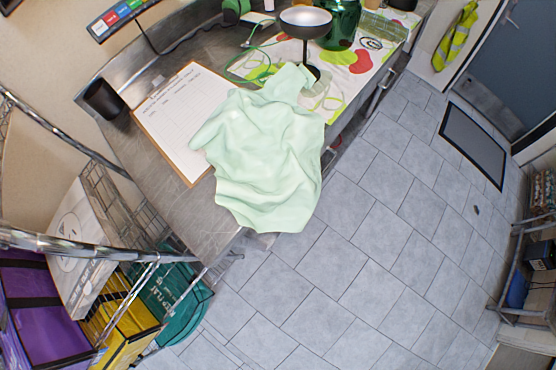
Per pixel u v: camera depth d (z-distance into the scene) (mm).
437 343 860
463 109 1408
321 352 947
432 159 1272
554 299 312
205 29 531
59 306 309
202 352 979
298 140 329
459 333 850
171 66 476
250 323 1036
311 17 312
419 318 945
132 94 457
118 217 775
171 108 411
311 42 459
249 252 1173
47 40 201
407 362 851
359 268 1094
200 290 906
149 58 483
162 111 412
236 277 1130
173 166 363
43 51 209
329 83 404
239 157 331
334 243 1154
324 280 1090
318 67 423
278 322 1029
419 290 1005
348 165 1302
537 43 435
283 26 282
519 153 1112
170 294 969
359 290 1052
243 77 427
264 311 1056
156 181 359
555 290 334
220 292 1105
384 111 1427
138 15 337
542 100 679
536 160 954
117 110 423
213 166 358
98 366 391
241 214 291
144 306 659
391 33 450
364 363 893
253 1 583
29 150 301
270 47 460
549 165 827
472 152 1258
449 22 915
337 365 908
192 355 971
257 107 345
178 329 847
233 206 303
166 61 489
